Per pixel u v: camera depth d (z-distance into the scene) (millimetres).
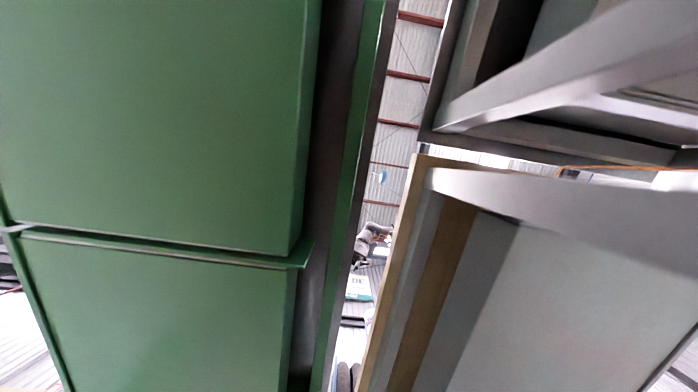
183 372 422
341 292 564
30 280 344
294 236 371
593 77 153
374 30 339
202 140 282
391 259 503
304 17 242
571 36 168
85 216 313
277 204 313
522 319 360
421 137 441
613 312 360
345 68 398
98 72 255
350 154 401
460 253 501
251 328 389
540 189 175
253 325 387
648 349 391
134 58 251
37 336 2511
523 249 316
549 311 356
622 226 121
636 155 414
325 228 503
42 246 327
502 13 376
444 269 515
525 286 338
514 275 331
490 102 257
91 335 386
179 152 286
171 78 258
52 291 353
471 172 274
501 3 371
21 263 331
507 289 339
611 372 409
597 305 354
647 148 410
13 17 236
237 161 292
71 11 236
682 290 348
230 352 407
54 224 316
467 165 434
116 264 340
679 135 359
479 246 381
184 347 400
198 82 260
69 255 333
